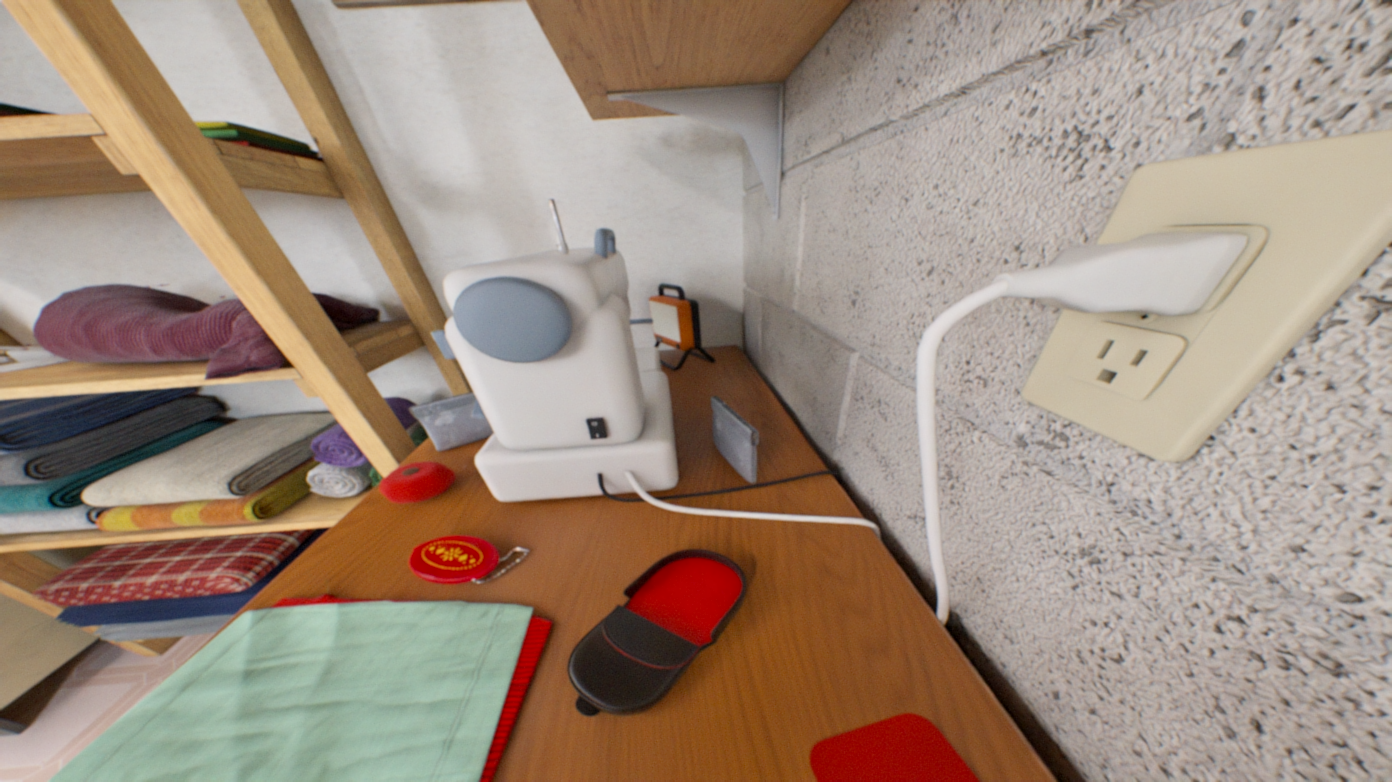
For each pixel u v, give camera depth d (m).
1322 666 0.118
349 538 0.386
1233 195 0.117
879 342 0.340
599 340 0.303
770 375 0.731
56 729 0.856
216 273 0.789
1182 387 0.134
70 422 0.716
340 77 0.626
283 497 0.776
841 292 0.400
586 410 0.341
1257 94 0.115
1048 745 0.220
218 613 0.854
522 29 0.605
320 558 0.363
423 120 0.664
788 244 0.535
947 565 0.288
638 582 0.304
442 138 0.680
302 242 0.764
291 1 0.574
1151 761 0.168
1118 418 0.155
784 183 0.519
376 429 0.624
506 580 0.326
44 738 0.840
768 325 0.698
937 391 0.280
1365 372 0.103
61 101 0.624
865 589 0.298
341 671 0.258
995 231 0.210
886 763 0.201
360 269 0.800
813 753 0.207
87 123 0.380
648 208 0.764
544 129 0.681
